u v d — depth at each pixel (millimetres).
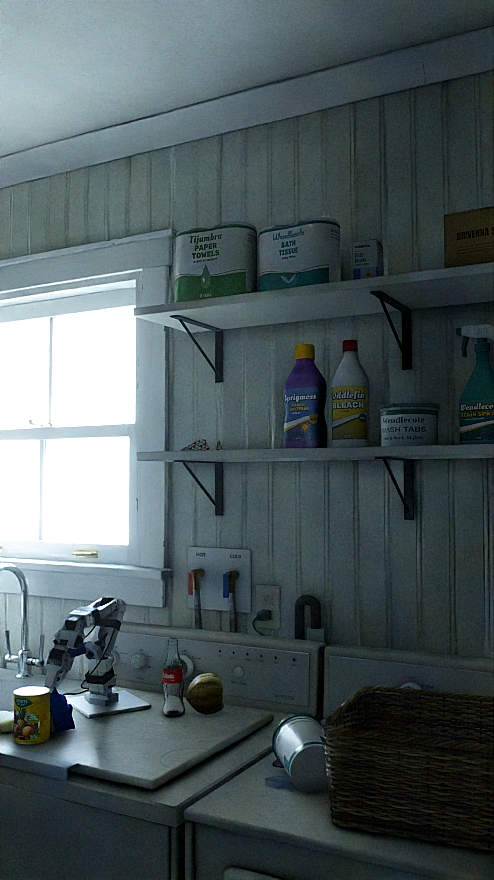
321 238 1939
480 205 1904
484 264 1624
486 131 1905
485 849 1199
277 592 2109
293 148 2153
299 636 2036
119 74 2074
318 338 2092
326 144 2107
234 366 2210
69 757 1564
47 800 1520
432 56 1940
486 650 1849
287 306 1935
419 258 1971
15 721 1654
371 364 2018
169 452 1997
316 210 2112
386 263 2011
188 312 2003
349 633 2013
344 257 2067
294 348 2124
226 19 1824
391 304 1894
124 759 1554
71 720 1725
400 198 2001
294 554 2096
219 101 2207
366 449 1749
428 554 1926
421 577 1931
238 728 1753
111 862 1442
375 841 1246
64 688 2316
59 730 1694
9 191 2661
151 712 1874
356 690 1867
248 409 2183
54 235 2554
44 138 2464
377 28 1860
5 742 1651
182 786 1478
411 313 1974
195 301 1957
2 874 1568
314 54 1977
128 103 2237
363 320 2034
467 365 1902
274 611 2110
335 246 1954
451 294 1808
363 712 1534
